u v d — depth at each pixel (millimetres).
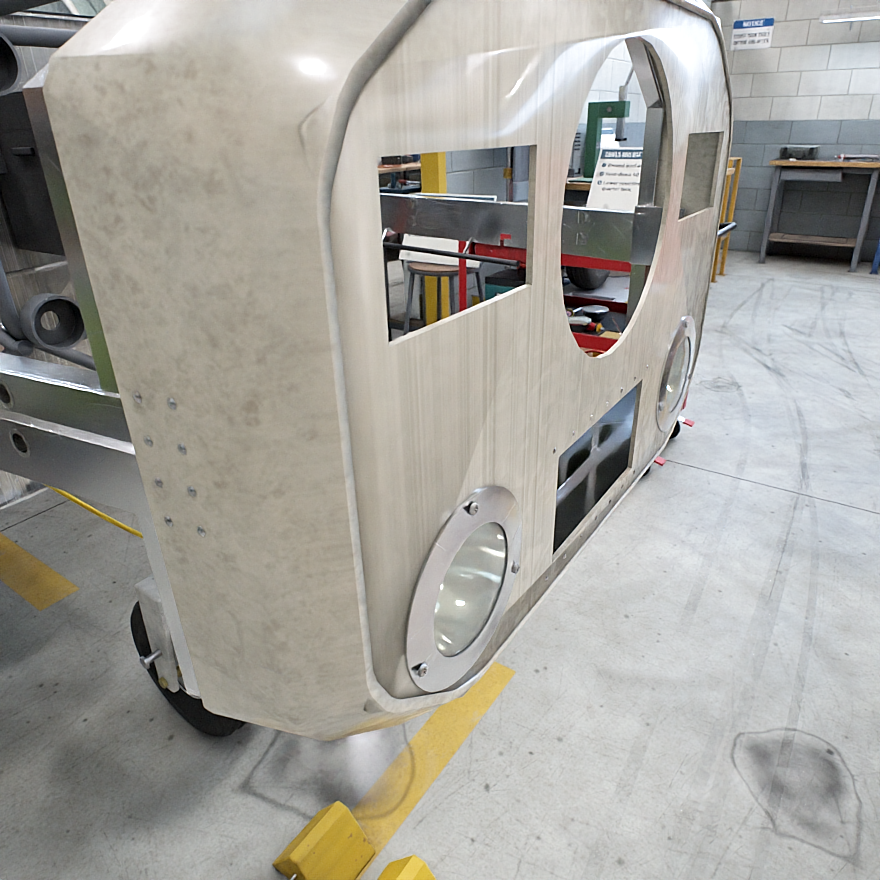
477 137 328
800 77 5666
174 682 1319
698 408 2981
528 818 1238
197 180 234
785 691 1496
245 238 246
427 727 1435
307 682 349
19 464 384
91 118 242
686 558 1966
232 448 284
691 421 2637
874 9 4963
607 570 1924
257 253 250
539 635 1687
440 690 445
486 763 1350
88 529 2189
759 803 1250
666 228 632
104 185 253
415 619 386
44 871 1160
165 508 325
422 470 359
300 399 279
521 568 519
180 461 304
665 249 645
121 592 1883
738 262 5986
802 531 2076
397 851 1187
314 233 251
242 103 234
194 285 254
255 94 235
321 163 244
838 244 5558
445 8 284
